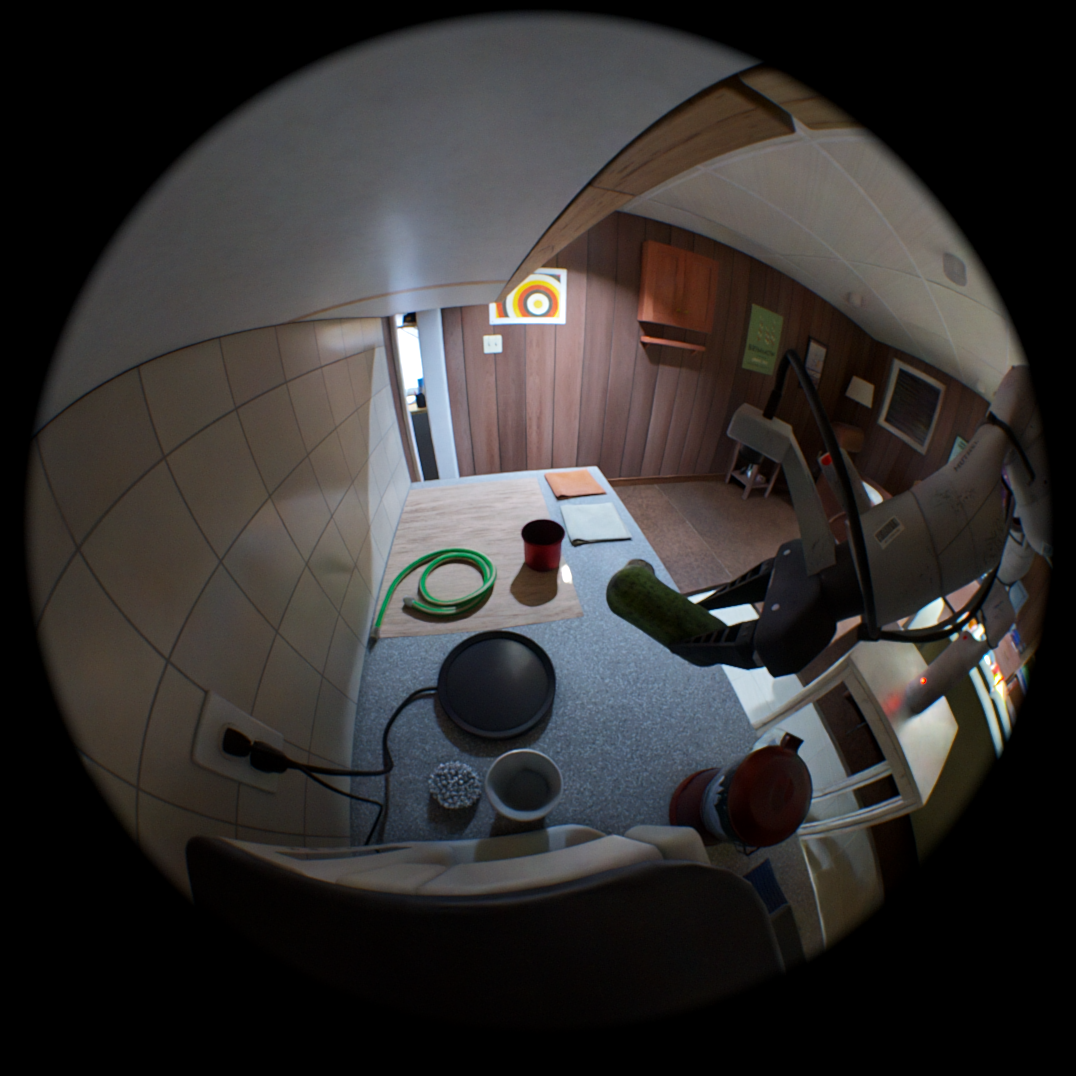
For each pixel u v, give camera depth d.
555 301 1.651
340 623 0.389
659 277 1.526
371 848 0.140
